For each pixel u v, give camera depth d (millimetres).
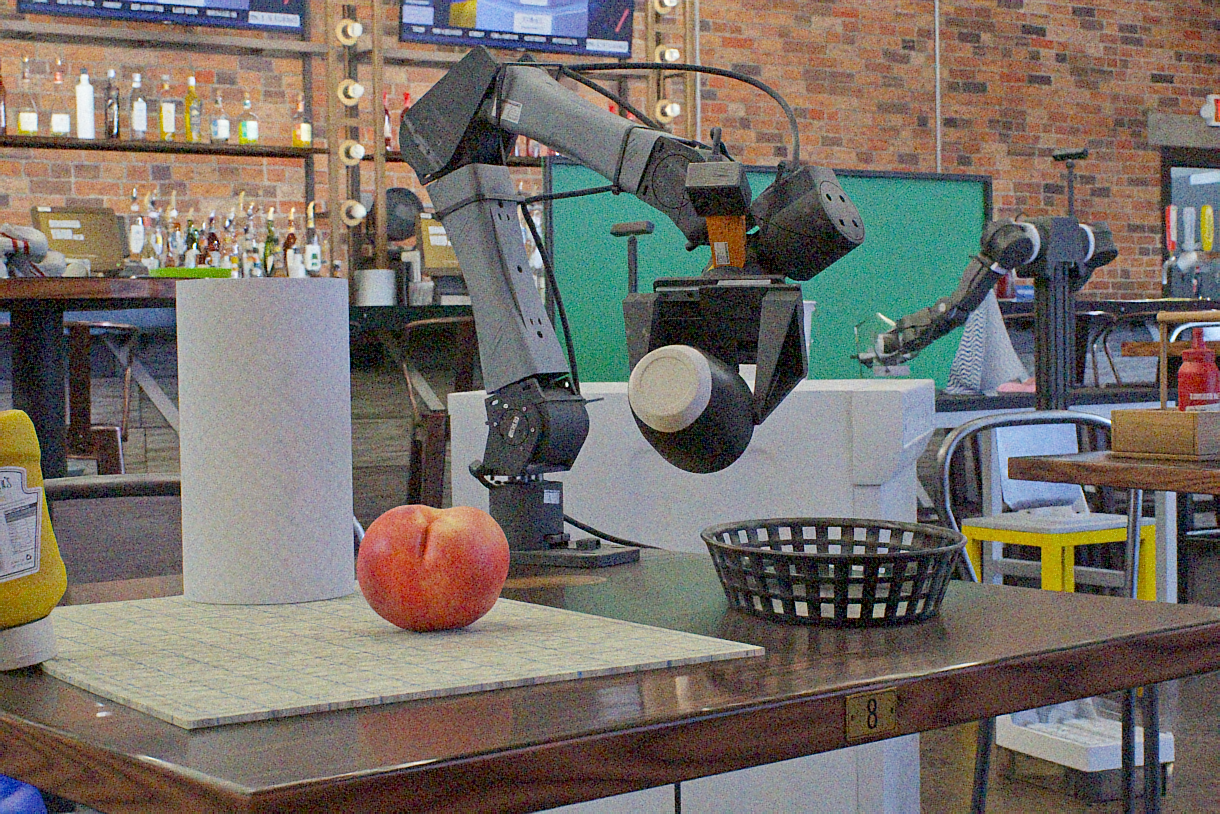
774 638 1246
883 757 2717
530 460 1687
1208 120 13320
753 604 1340
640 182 1676
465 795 914
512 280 1705
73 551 2174
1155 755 3078
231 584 1416
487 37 9894
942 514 3358
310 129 9648
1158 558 5883
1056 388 5076
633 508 2787
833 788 2734
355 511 6523
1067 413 3542
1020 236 4947
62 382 3107
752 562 1316
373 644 1223
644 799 2799
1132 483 2805
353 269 9811
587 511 2799
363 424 6535
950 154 12059
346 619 1336
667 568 1636
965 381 5668
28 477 1169
